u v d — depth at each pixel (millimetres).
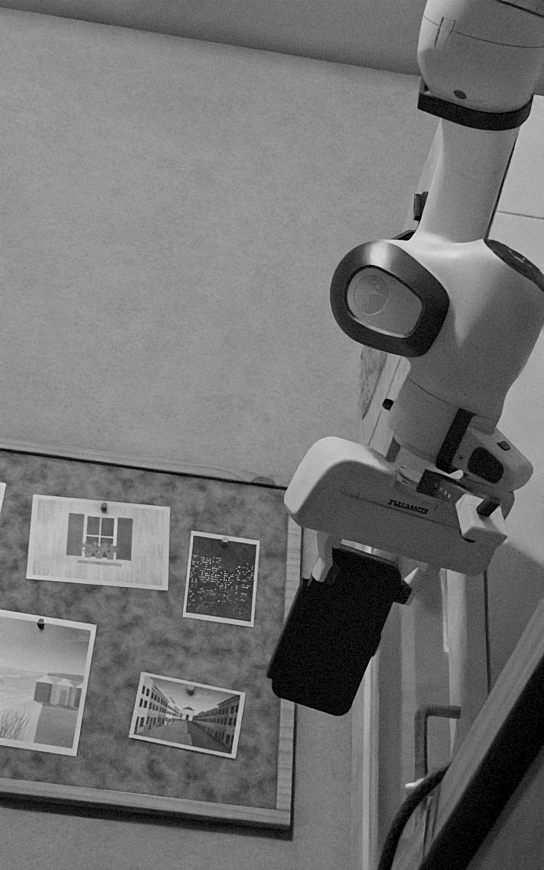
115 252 2661
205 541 2374
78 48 2905
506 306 1513
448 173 1638
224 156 2818
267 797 2174
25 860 2086
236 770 2188
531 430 1824
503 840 1162
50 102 2822
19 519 2346
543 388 1860
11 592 2279
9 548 2317
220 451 2480
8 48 2877
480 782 1208
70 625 2264
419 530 1596
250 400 2542
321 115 2912
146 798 2139
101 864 2099
